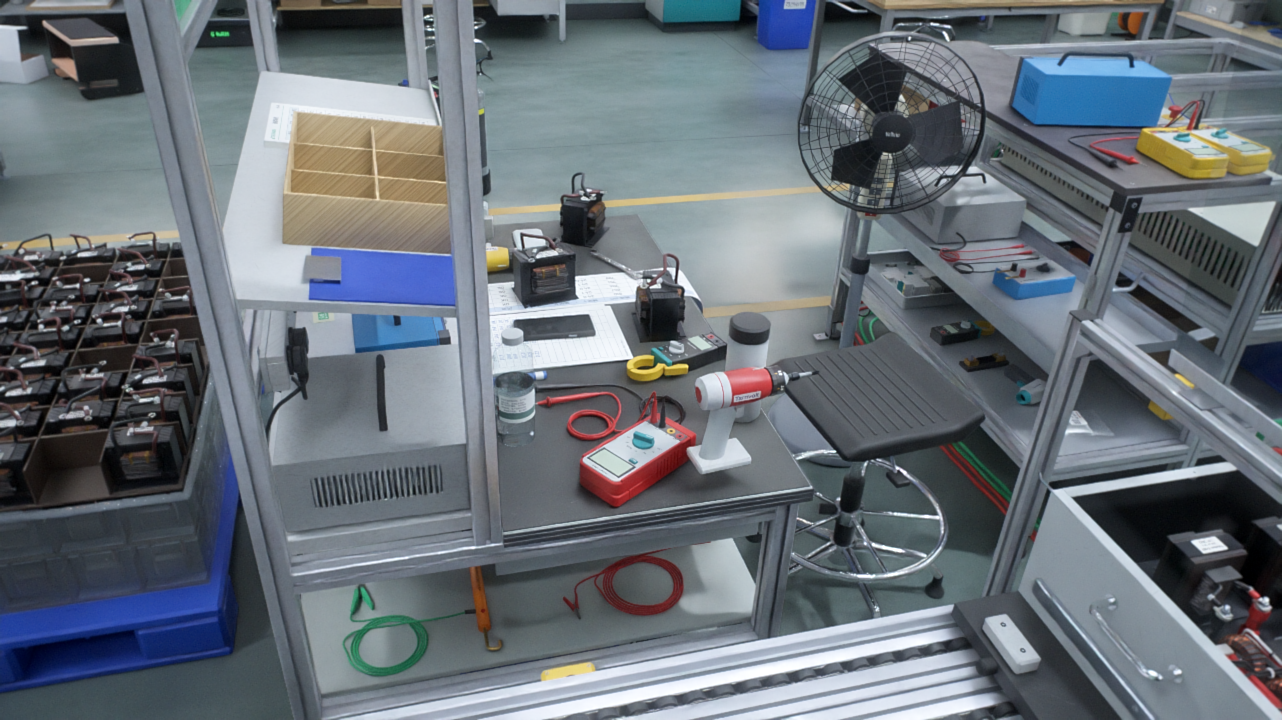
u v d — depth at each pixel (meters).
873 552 2.148
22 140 4.796
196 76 5.819
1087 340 1.312
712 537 1.673
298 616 1.409
